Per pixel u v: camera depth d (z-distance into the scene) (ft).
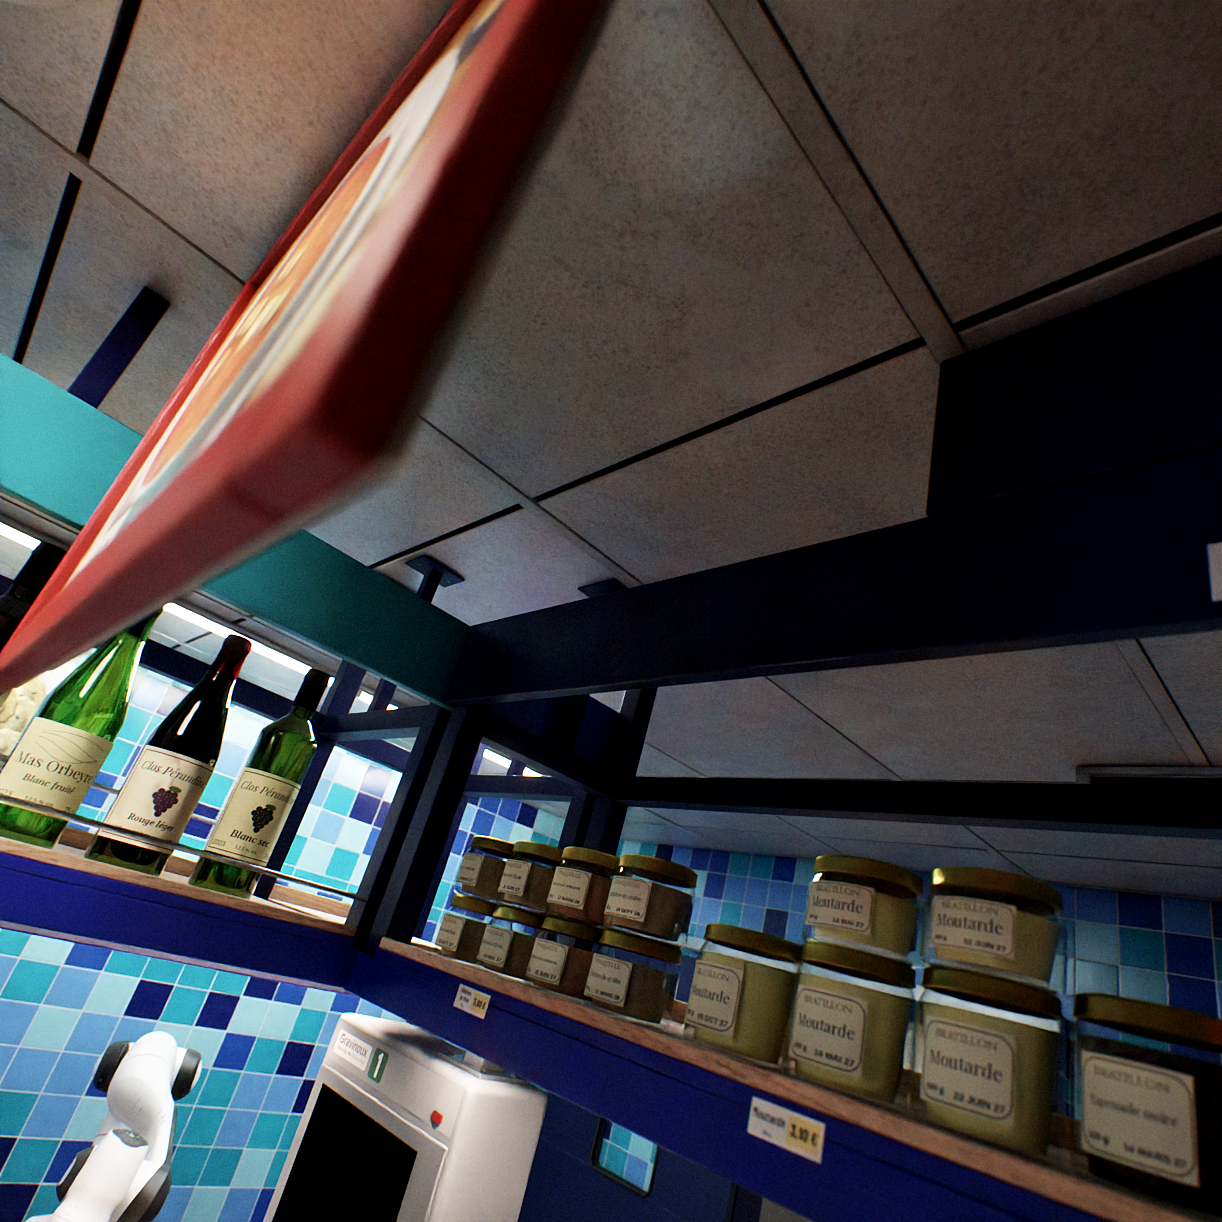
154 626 7.367
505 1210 2.875
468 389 2.907
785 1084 1.597
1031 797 2.487
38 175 2.482
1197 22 1.409
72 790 2.577
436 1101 2.947
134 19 2.018
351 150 1.898
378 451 0.443
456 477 3.505
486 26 1.145
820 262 2.047
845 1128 1.471
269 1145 8.111
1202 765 4.220
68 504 2.505
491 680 3.171
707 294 2.234
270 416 0.494
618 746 4.040
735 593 2.369
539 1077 2.052
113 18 1.938
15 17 2.004
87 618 0.932
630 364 2.570
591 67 1.750
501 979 2.347
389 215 0.569
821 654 2.015
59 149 2.354
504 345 2.642
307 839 8.814
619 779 3.916
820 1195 1.445
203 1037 7.812
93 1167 4.207
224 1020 7.967
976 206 1.809
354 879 9.142
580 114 1.854
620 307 2.360
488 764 9.293
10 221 2.714
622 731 4.076
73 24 1.979
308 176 2.218
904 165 1.767
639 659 2.546
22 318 3.239
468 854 3.006
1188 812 2.174
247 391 1.020
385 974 2.773
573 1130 9.784
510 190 0.550
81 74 2.106
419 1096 3.027
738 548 3.437
